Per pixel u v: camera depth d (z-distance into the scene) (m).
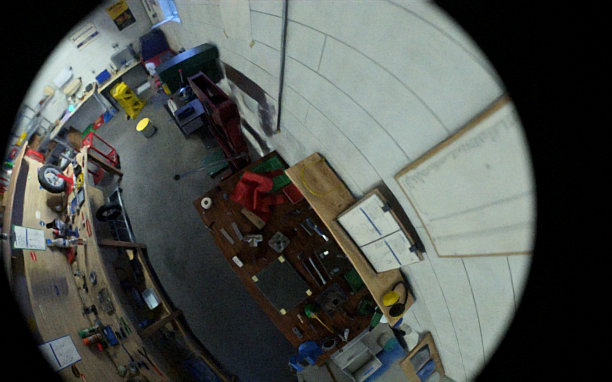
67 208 1.071
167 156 2.195
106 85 1.842
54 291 0.629
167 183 2.094
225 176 2.055
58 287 0.690
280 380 1.475
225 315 1.716
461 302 0.288
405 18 0.108
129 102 2.122
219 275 1.829
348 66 0.305
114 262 1.625
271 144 1.176
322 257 0.956
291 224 1.052
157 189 2.078
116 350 0.787
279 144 1.058
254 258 0.926
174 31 1.067
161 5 0.753
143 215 1.995
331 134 0.575
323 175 0.695
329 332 0.884
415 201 0.364
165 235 1.934
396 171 0.402
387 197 0.498
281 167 1.136
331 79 0.386
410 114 0.257
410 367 0.451
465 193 0.202
